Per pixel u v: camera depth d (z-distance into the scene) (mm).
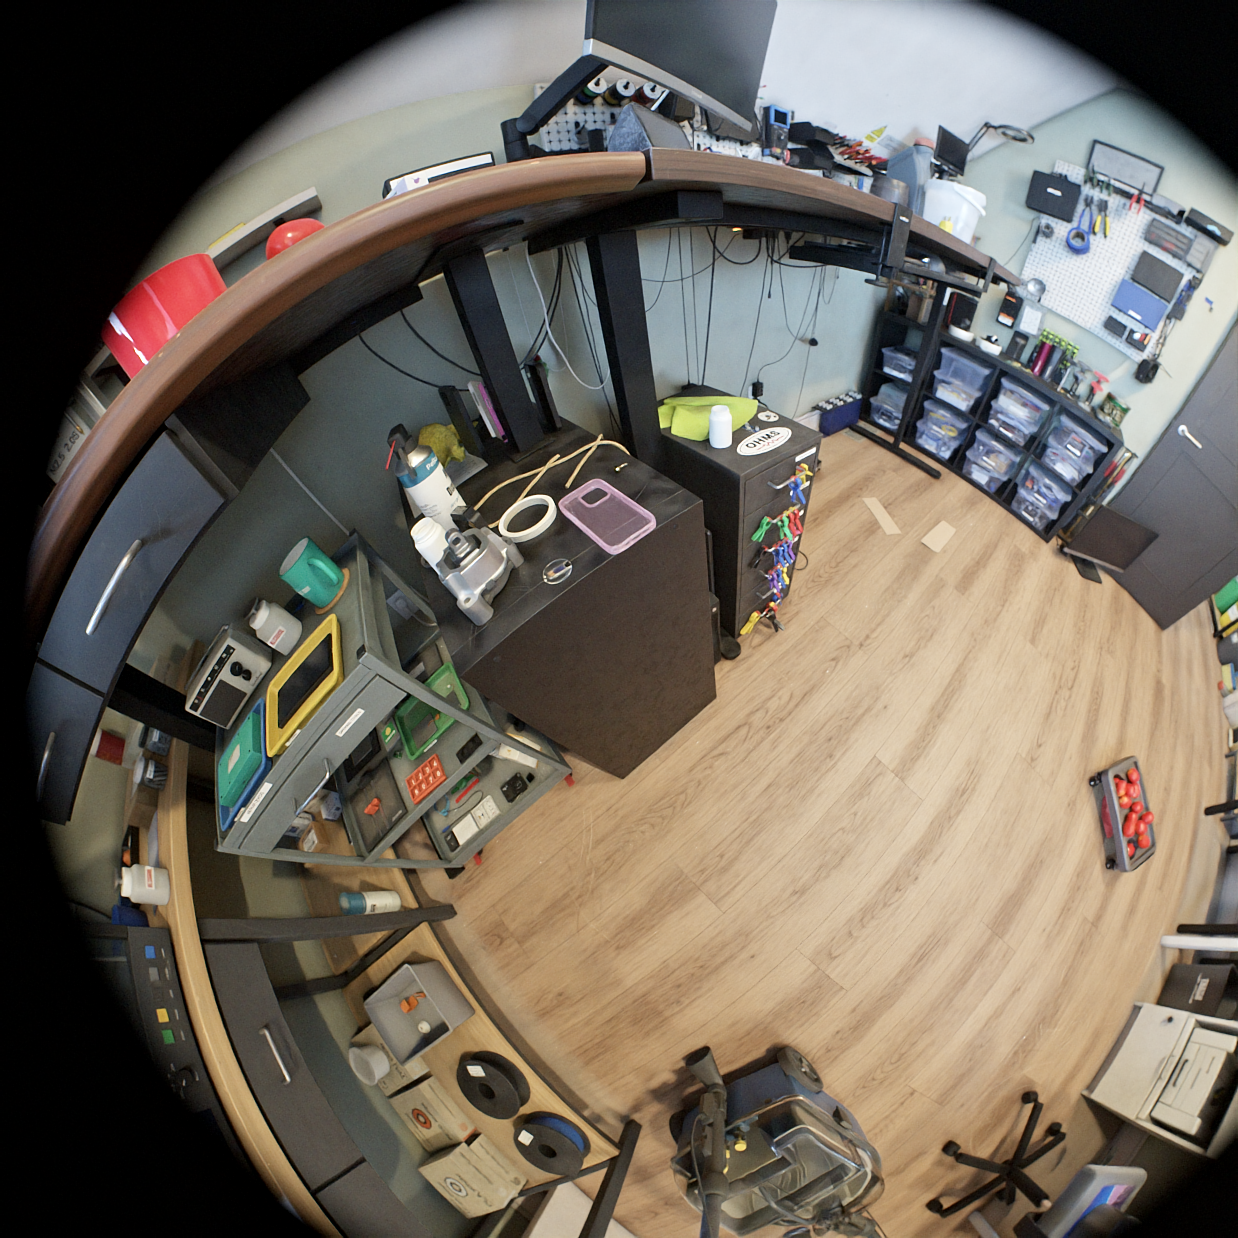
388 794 542
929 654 1219
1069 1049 452
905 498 1627
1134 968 534
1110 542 1232
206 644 352
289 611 377
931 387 1582
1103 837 837
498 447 593
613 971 769
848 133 417
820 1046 647
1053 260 645
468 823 806
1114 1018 451
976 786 992
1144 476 966
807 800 1006
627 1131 455
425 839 909
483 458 578
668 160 140
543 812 984
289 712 278
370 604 376
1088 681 1146
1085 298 672
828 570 1393
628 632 567
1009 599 1342
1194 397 502
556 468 532
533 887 874
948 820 950
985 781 997
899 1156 377
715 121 314
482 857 903
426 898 812
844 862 917
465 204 95
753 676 1190
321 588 348
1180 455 725
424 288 381
